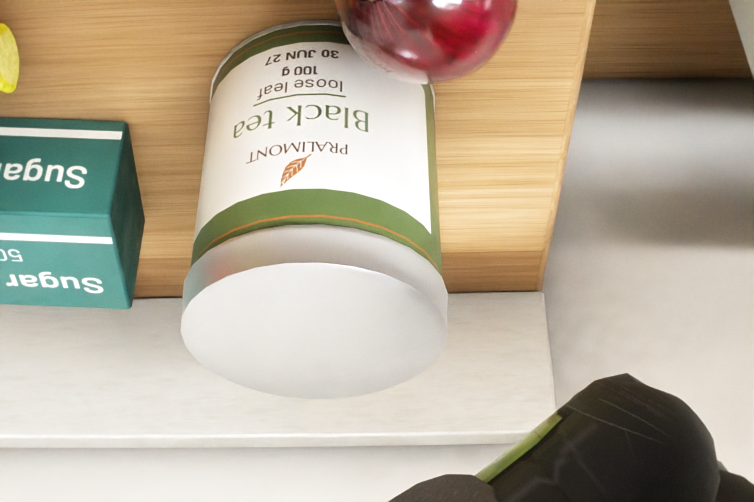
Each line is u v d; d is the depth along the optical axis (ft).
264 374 1.209
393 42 1.006
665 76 2.049
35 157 1.327
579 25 1.238
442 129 1.395
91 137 1.353
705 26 1.935
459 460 1.618
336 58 1.199
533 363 1.647
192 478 1.614
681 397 1.667
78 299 1.443
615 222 1.874
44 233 1.311
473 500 0.247
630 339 1.733
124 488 1.607
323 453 1.632
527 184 1.494
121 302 1.450
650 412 0.245
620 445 0.240
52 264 1.370
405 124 1.195
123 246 1.383
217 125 1.220
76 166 1.323
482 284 1.715
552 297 1.786
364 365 1.191
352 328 1.121
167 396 1.633
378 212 1.091
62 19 1.225
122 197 1.360
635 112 2.027
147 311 1.725
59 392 1.642
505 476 0.250
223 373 1.207
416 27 0.989
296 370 1.201
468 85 1.325
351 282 1.045
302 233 1.048
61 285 1.413
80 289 1.421
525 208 1.542
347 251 1.042
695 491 0.239
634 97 2.050
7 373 1.664
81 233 1.311
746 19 1.491
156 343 1.689
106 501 1.595
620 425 0.243
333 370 1.201
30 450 1.648
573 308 1.772
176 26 1.238
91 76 1.307
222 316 1.100
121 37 1.251
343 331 1.126
